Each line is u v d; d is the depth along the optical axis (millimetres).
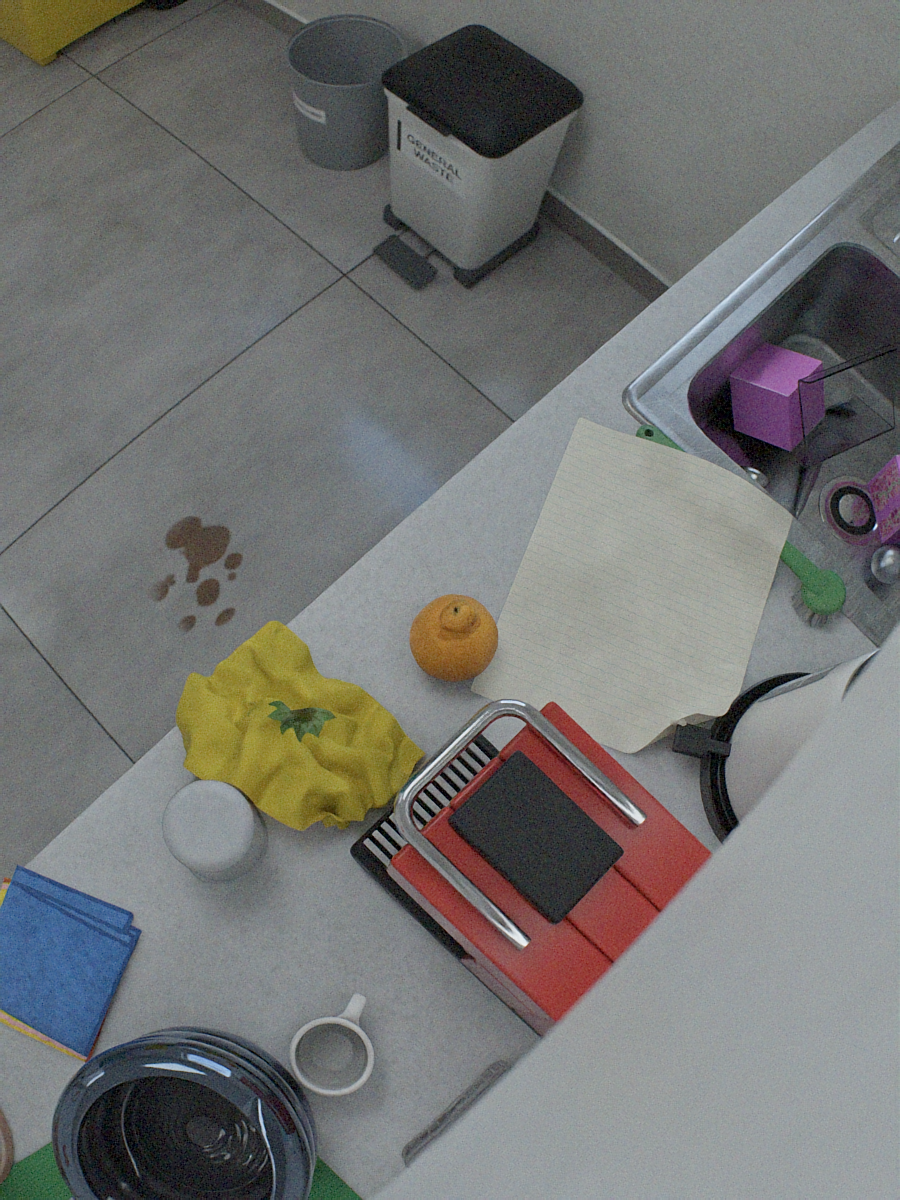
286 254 2054
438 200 1883
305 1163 591
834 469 1155
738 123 1555
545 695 865
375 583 885
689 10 1429
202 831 714
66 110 2165
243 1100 592
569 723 627
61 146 2124
